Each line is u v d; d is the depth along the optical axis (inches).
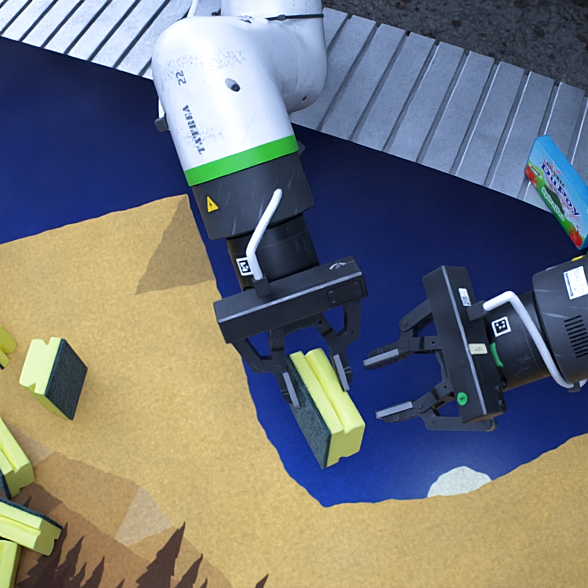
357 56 44.94
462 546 31.36
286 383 26.98
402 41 46.09
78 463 33.50
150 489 32.89
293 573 31.11
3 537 30.41
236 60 23.38
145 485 32.98
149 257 38.48
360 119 42.76
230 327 23.51
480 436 33.77
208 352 36.00
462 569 30.95
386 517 32.09
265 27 25.47
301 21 27.40
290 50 26.18
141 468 33.34
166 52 23.35
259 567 31.26
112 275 38.04
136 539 31.88
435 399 25.25
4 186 40.89
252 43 23.96
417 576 30.89
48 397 31.40
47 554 30.91
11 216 39.92
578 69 88.11
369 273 37.78
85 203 40.15
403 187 40.13
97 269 38.23
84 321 36.88
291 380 26.98
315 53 28.04
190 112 23.69
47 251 38.81
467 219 39.13
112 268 38.23
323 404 26.85
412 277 37.62
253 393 35.00
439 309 22.97
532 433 33.74
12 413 34.63
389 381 35.13
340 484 32.86
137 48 45.74
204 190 24.65
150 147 41.78
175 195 40.21
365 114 43.30
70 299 37.46
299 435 34.00
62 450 33.81
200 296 37.38
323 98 43.32
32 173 41.24
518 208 39.41
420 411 25.44
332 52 45.07
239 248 25.32
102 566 31.32
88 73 44.70
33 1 48.53
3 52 46.04
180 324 36.70
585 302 21.87
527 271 37.65
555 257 37.99
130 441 33.98
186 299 37.32
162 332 36.52
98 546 31.74
